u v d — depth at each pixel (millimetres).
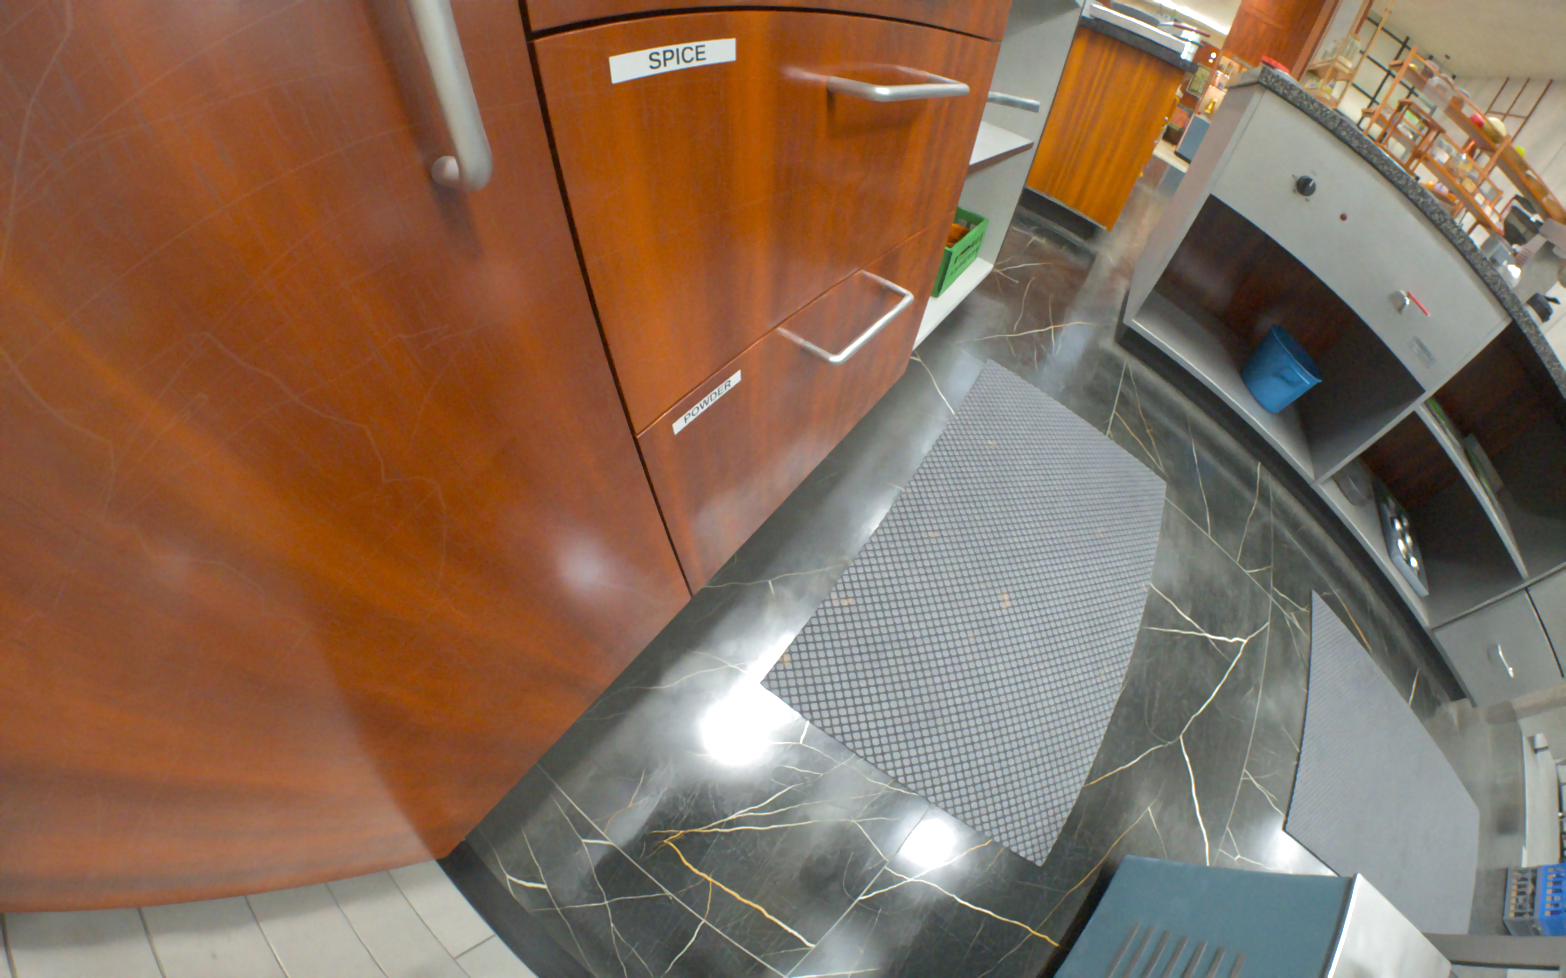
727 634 683
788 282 336
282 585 130
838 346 494
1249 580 724
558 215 158
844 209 325
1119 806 528
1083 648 662
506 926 391
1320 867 363
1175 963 234
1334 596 691
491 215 134
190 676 93
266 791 145
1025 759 579
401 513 177
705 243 240
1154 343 977
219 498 92
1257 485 868
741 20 140
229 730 117
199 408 74
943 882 498
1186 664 641
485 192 125
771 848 531
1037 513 790
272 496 113
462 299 148
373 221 98
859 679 647
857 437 866
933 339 1022
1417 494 656
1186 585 722
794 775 584
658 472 358
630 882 496
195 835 96
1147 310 1031
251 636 121
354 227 94
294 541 130
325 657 166
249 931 119
